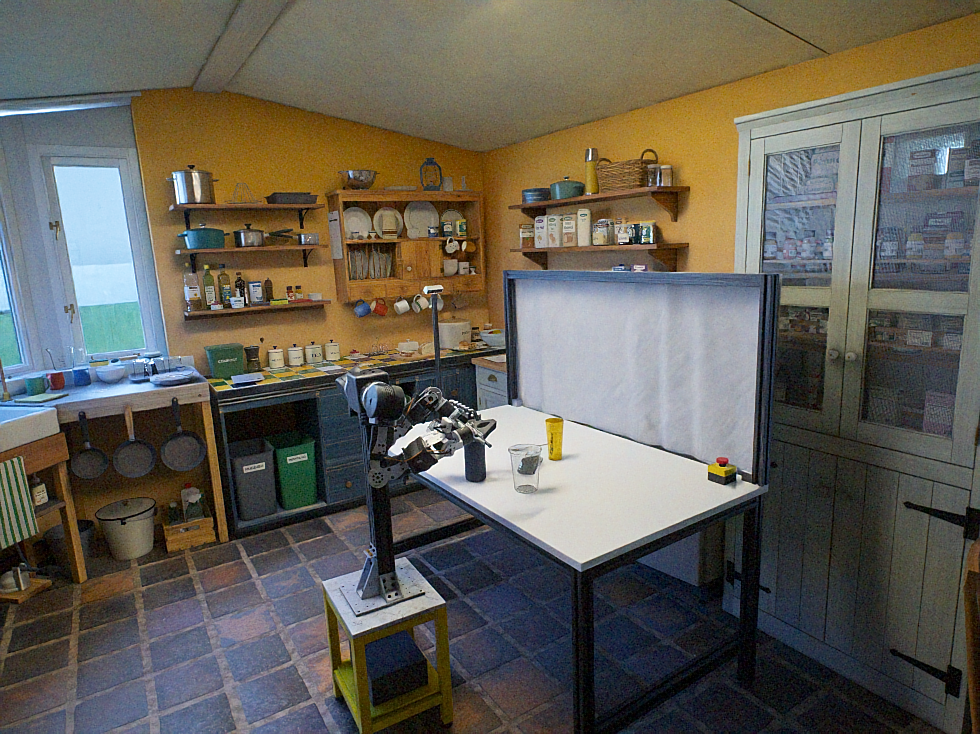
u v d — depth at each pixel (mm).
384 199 4085
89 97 3333
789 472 2342
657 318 2427
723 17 2237
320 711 2216
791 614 2422
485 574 3087
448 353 4245
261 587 3061
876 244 2082
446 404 2192
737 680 2277
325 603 2180
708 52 2543
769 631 2521
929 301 1865
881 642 2137
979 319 1764
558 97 3263
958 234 1788
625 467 2299
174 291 3703
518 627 2649
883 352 2118
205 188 3516
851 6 2081
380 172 4280
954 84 1733
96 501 3642
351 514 3859
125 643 2656
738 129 2316
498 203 4586
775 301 1958
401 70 3078
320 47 2875
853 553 2176
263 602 2928
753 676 2231
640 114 3322
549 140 3990
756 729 2048
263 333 4015
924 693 2039
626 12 2267
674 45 2507
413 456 1778
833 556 2241
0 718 2247
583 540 1752
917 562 1999
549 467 2332
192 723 2182
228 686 2366
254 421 4046
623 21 2340
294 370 3873
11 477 2733
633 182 3178
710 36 2397
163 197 3601
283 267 4023
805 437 2267
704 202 3058
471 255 4655
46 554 3449
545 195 3893
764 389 2006
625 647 2489
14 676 2473
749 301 2071
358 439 3857
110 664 2522
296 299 3932
